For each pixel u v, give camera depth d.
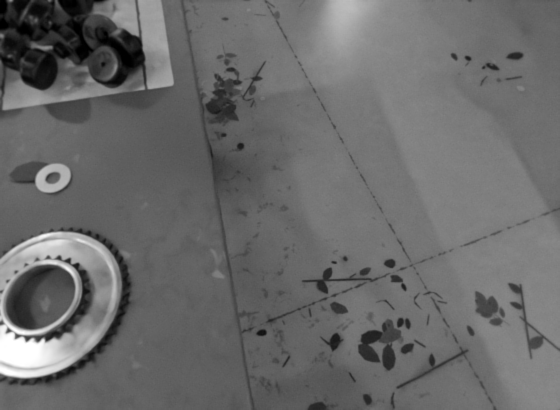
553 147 1.356
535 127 1.392
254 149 1.342
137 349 0.317
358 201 1.259
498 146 1.356
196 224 0.365
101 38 0.426
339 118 1.403
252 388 1.020
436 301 1.123
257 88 1.459
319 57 1.529
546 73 1.501
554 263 1.177
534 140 1.368
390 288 1.137
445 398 1.017
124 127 0.412
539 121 1.403
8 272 0.338
